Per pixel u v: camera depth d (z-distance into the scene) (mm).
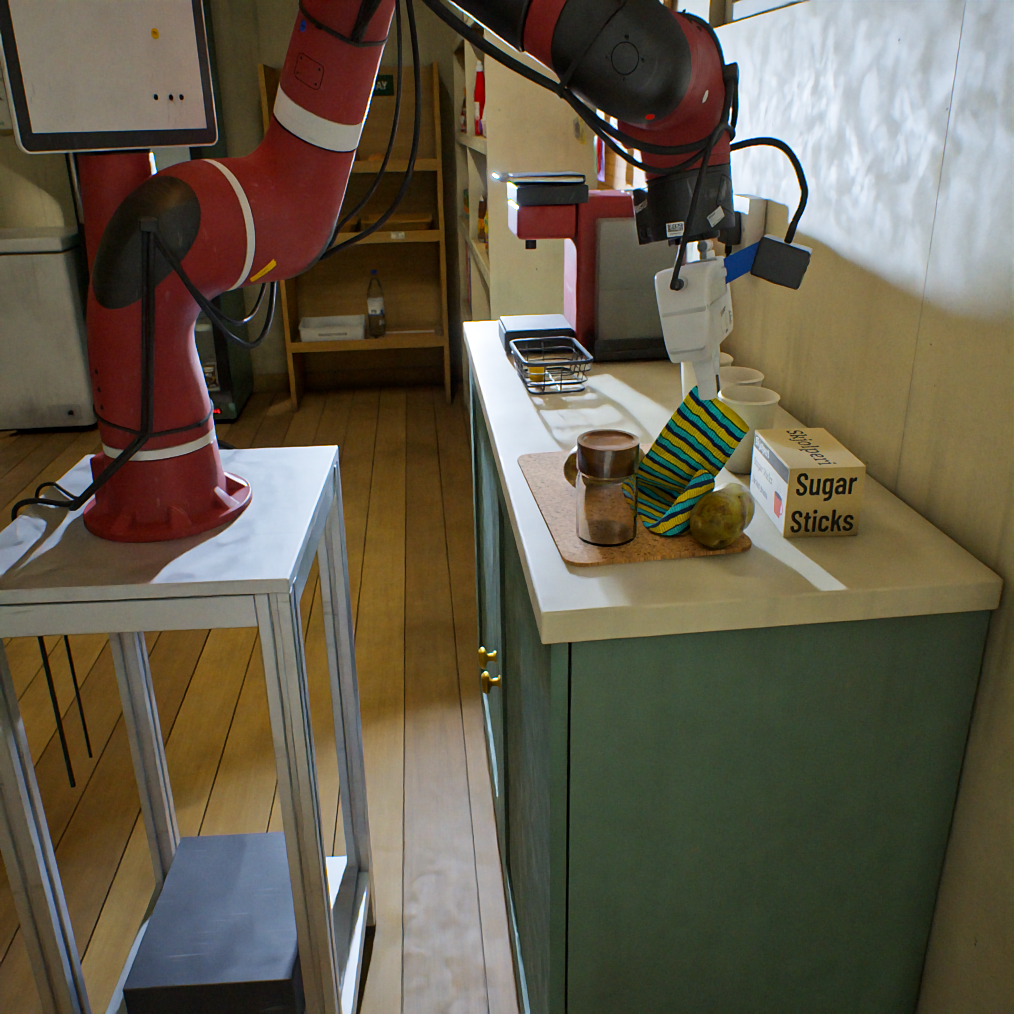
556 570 861
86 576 970
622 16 672
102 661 2479
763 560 871
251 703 2287
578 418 1291
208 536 1057
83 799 1973
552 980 953
